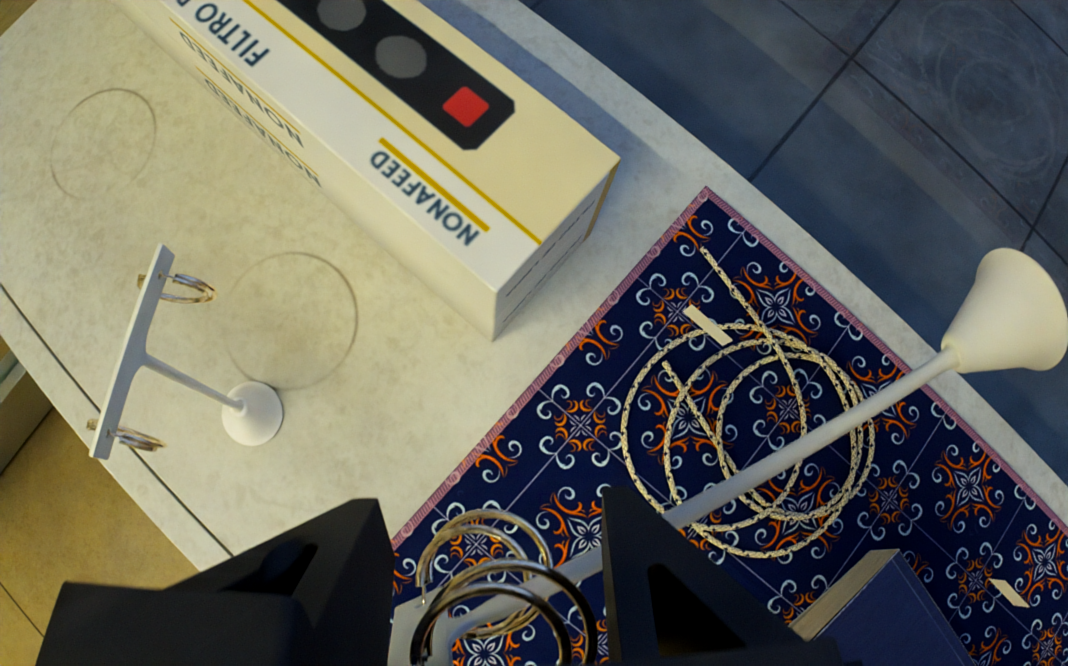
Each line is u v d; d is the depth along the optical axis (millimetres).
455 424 398
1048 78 1219
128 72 428
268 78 330
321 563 103
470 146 330
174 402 387
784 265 432
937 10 1222
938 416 420
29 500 913
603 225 429
